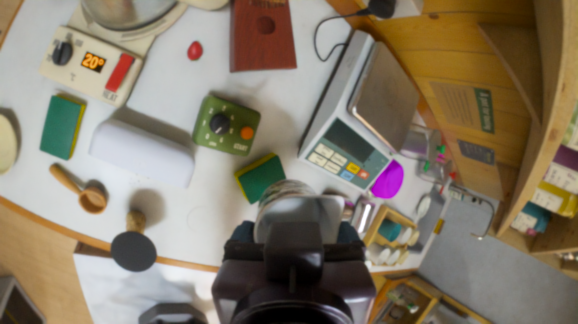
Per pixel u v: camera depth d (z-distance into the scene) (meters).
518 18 0.133
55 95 0.173
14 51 0.108
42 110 0.175
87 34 0.176
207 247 0.388
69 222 0.236
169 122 0.298
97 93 0.203
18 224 0.607
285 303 0.092
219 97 0.297
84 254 0.366
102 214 0.270
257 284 0.113
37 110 0.169
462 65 0.319
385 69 0.376
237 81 0.334
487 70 0.278
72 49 0.161
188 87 0.297
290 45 0.332
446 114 0.533
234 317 0.097
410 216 0.818
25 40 0.116
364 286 0.108
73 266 0.885
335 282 0.113
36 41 0.132
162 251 0.342
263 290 0.102
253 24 0.290
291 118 0.405
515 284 0.892
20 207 0.172
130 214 0.288
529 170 0.187
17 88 0.133
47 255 0.760
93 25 0.176
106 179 0.264
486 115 0.399
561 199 0.201
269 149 0.399
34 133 0.174
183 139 0.316
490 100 0.342
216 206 0.376
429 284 1.489
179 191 0.334
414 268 1.124
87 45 0.173
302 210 0.278
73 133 0.203
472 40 0.245
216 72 0.312
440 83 0.423
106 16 0.148
